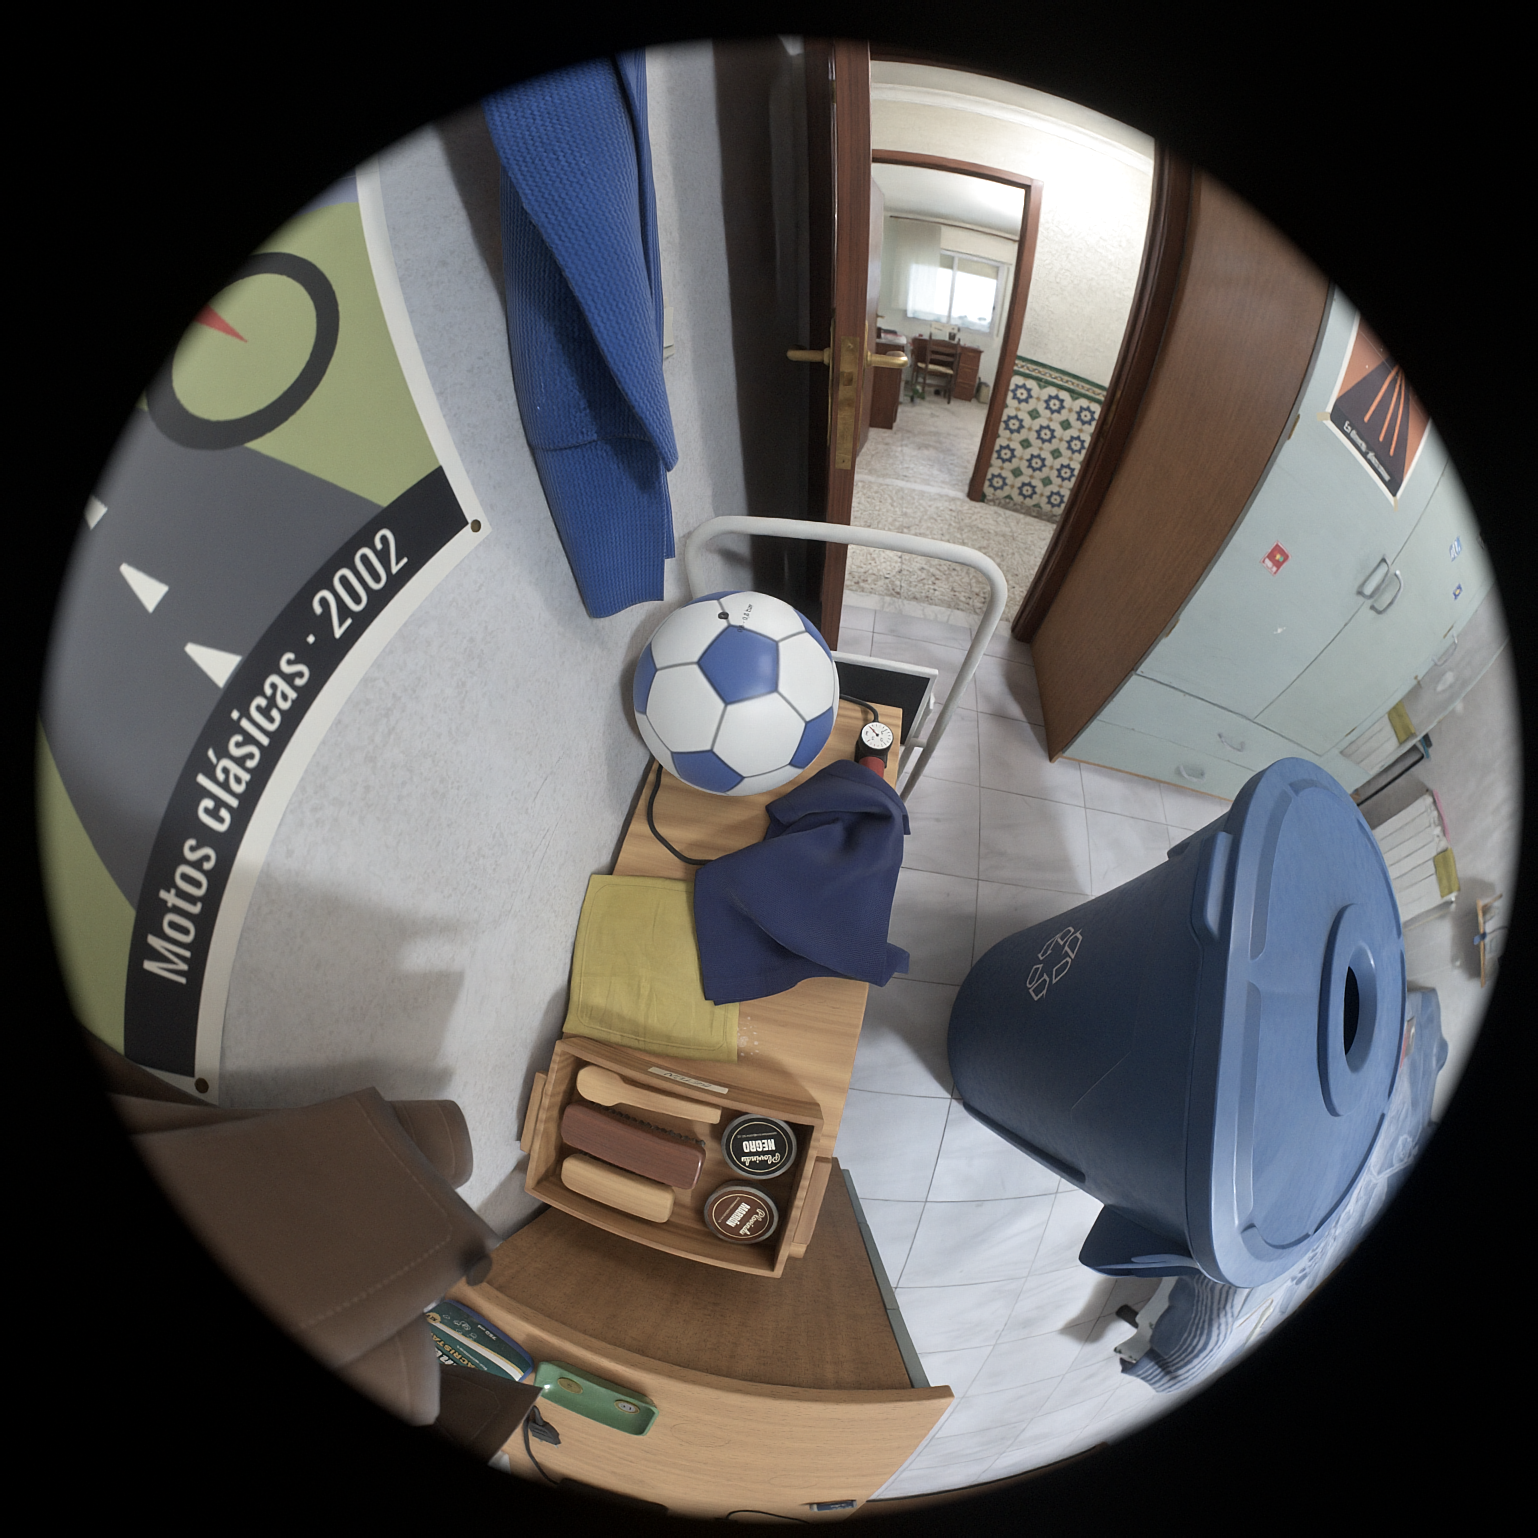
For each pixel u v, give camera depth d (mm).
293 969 118
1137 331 433
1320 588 367
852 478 489
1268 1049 157
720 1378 112
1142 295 335
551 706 351
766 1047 392
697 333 364
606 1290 210
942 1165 740
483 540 222
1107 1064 334
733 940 433
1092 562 1023
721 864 444
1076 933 563
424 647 202
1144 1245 167
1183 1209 126
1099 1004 397
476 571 226
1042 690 1382
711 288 336
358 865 172
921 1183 720
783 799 508
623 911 461
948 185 927
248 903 95
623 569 318
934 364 3643
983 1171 716
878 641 1531
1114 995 376
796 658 357
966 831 1168
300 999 119
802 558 1483
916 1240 634
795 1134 329
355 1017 157
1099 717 997
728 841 503
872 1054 899
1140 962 358
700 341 379
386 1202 57
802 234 483
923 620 1589
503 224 64
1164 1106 215
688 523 535
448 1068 237
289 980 114
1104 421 733
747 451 680
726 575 748
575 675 378
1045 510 2041
